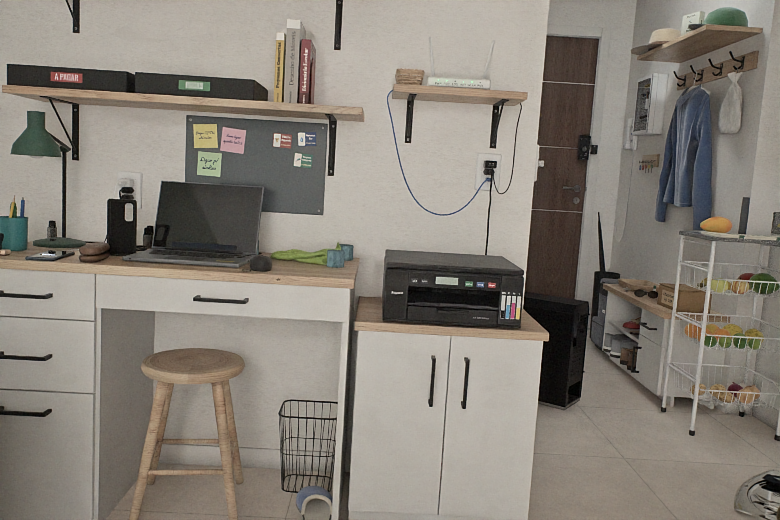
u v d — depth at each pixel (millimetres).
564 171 5000
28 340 1874
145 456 1973
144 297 1863
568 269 5084
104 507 1999
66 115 2280
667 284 3530
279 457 2410
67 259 1902
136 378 2207
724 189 3473
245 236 2144
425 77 2274
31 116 1979
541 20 2255
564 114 4952
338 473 1946
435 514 2026
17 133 2285
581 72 4919
